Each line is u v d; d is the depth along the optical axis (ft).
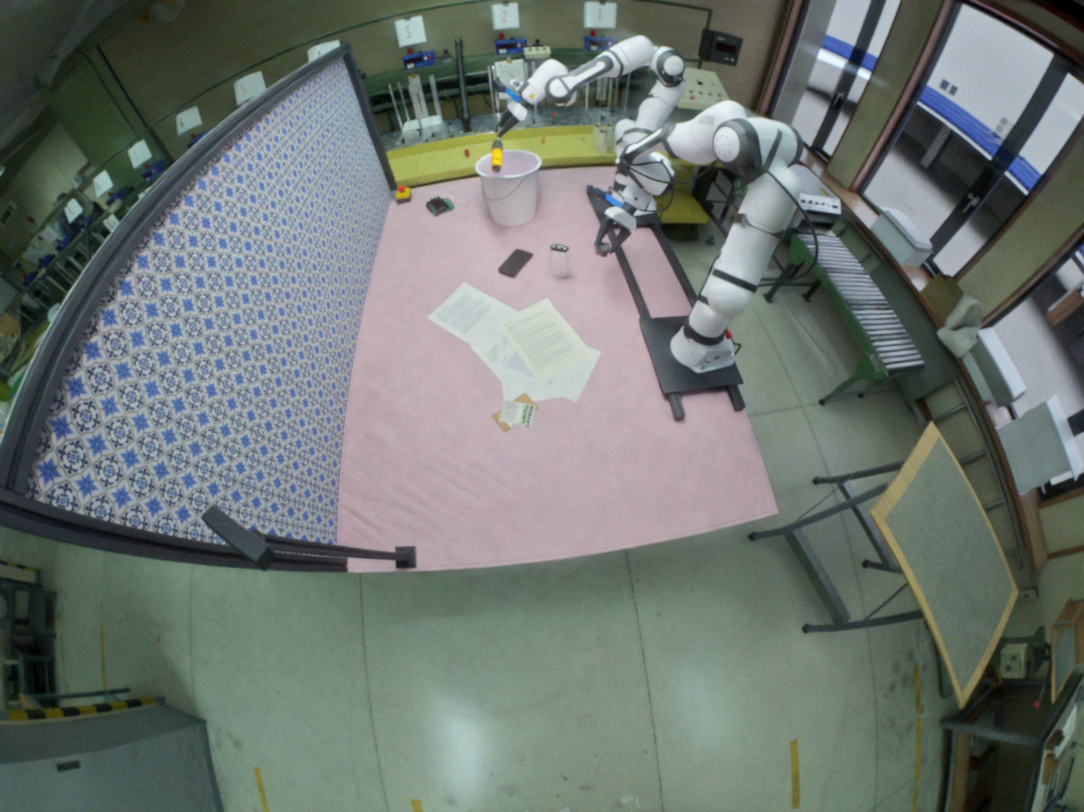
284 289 2.482
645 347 3.634
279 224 2.358
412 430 3.338
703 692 3.885
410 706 3.995
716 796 3.041
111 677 3.449
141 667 3.744
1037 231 1.891
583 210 4.783
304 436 2.660
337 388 3.328
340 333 3.476
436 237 4.653
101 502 0.858
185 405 1.456
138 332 1.136
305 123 2.535
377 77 5.330
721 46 4.773
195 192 1.411
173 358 1.379
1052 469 2.012
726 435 3.154
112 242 0.849
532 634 4.471
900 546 2.221
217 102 5.946
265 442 2.149
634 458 3.112
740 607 4.394
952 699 2.694
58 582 4.238
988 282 3.291
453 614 4.630
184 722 3.146
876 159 5.221
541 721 3.883
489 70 5.113
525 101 3.234
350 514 2.987
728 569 4.672
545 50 5.097
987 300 3.409
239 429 1.896
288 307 2.543
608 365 3.554
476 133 5.674
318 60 2.341
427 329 3.882
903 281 5.370
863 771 2.632
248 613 4.537
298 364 2.668
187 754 2.718
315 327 2.974
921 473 2.493
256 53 5.200
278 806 2.911
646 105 3.181
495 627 4.534
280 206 2.345
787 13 5.033
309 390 2.811
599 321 3.811
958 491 2.329
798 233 5.978
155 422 1.237
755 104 8.266
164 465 1.265
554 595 4.709
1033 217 1.877
